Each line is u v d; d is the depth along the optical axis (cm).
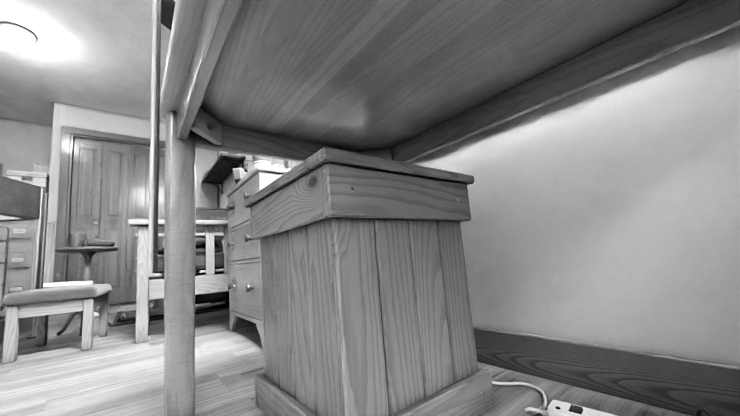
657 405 57.9
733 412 50.6
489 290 87.2
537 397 65.3
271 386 64.4
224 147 79.6
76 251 183.8
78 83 318.1
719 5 47.0
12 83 310.3
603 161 66.6
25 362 126.2
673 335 57.5
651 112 60.5
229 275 162.1
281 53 55.0
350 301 47.8
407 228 58.2
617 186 64.5
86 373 105.3
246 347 123.9
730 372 50.9
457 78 67.1
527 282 78.9
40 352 142.3
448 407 55.0
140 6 232.5
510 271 82.5
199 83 51.0
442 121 88.5
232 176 318.7
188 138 72.8
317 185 49.3
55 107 348.6
